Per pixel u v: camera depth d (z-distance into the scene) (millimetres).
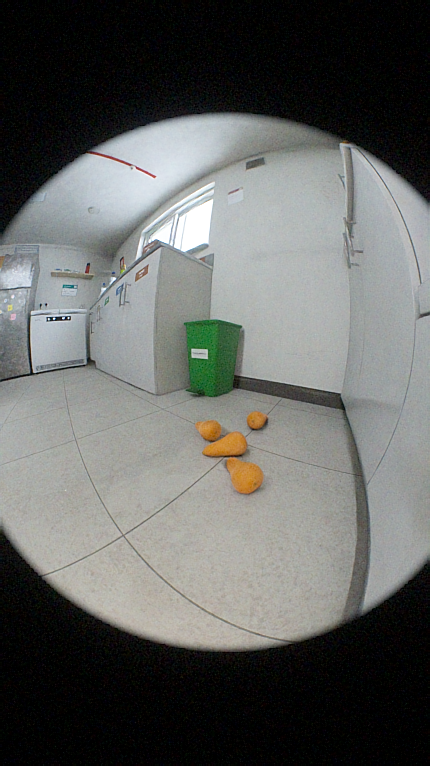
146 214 1317
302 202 543
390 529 65
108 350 1245
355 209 198
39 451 243
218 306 1056
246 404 802
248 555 151
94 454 327
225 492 287
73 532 111
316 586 78
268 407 771
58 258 1247
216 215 886
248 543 173
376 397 247
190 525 203
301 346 814
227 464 346
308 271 691
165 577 102
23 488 113
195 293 937
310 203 520
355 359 481
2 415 275
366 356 348
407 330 133
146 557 127
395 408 160
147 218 1392
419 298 89
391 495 98
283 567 123
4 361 711
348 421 597
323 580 84
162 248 645
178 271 781
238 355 1044
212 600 77
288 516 221
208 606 67
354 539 134
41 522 84
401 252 96
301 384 852
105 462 312
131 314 880
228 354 899
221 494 282
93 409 591
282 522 209
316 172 364
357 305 445
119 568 92
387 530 68
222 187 768
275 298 835
